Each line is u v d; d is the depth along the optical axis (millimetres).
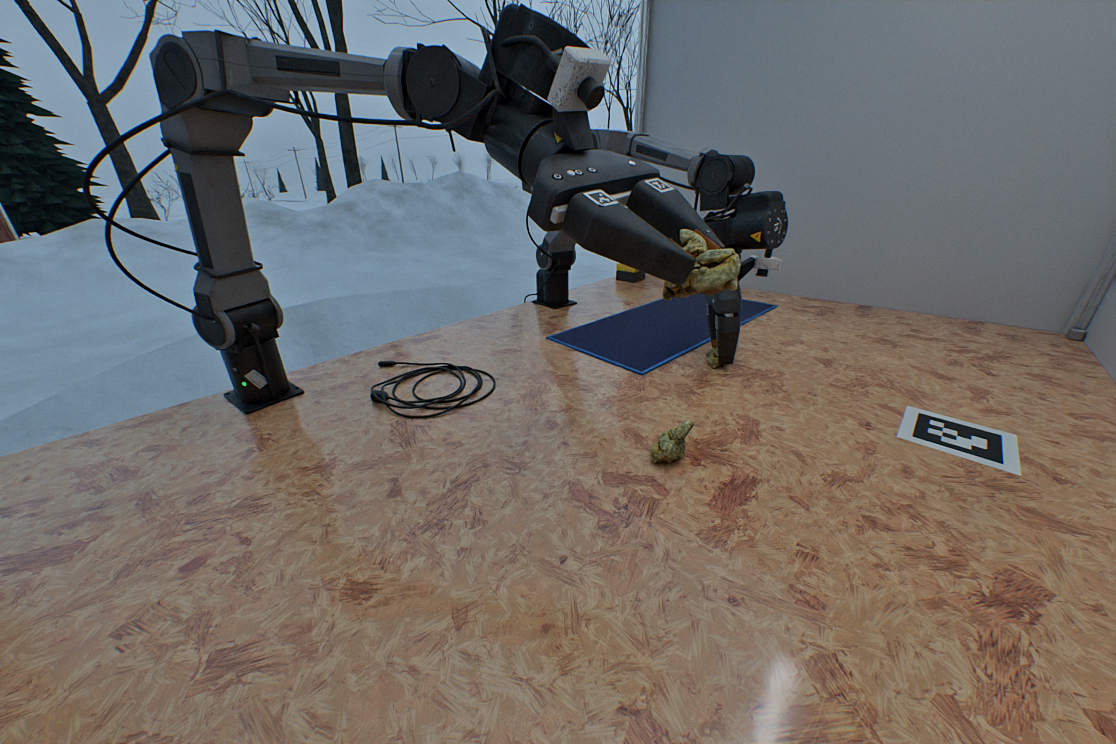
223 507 388
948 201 808
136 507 390
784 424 496
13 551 345
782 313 910
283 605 294
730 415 519
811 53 885
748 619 277
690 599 291
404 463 443
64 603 300
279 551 339
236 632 277
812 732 219
